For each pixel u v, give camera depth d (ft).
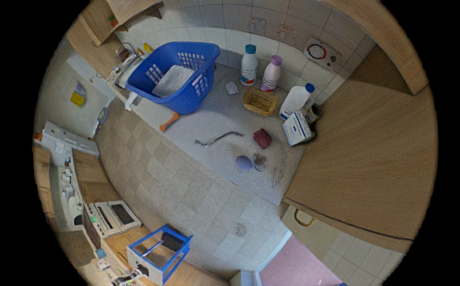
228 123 1.937
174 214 4.209
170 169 4.721
